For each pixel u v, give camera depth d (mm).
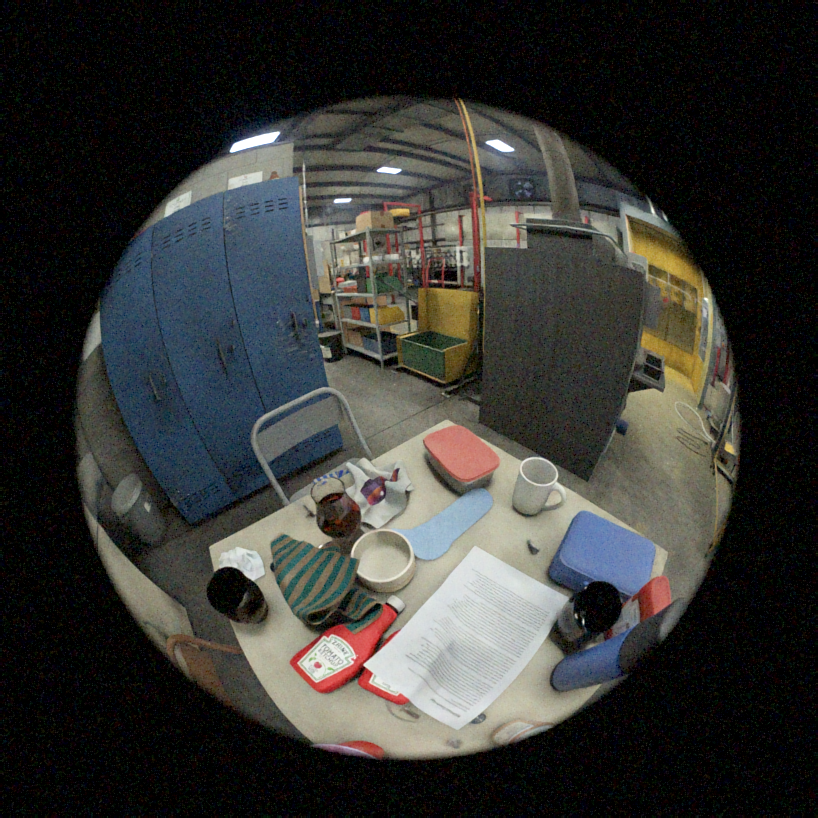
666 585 163
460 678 255
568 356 1253
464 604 361
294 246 1048
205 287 860
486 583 391
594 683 117
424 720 193
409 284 11233
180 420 1026
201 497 1240
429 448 609
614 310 919
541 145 640
